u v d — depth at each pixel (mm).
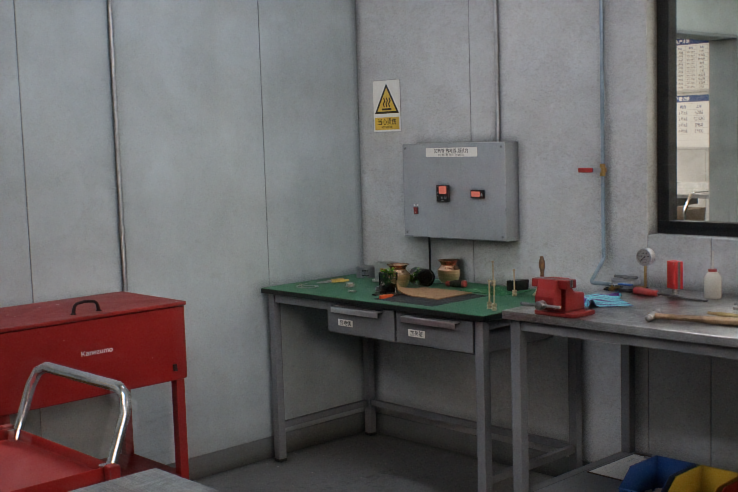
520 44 4498
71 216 4223
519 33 4496
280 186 4937
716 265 3948
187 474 4086
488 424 4000
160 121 4479
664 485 3516
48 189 4151
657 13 4103
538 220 4516
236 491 4521
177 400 4038
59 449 2376
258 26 4806
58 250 4193
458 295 4408
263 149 4860
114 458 2215
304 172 5031
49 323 3645
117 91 4333
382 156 5153
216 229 4704
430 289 4586
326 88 5097
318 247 5115
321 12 5050
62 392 3697
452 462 4827
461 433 4946
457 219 4723
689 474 3575
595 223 4312
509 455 4749
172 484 2022
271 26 4852
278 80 4896
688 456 4107
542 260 4331
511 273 4648
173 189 4541
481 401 3986
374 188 5213
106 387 2298
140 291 4456
